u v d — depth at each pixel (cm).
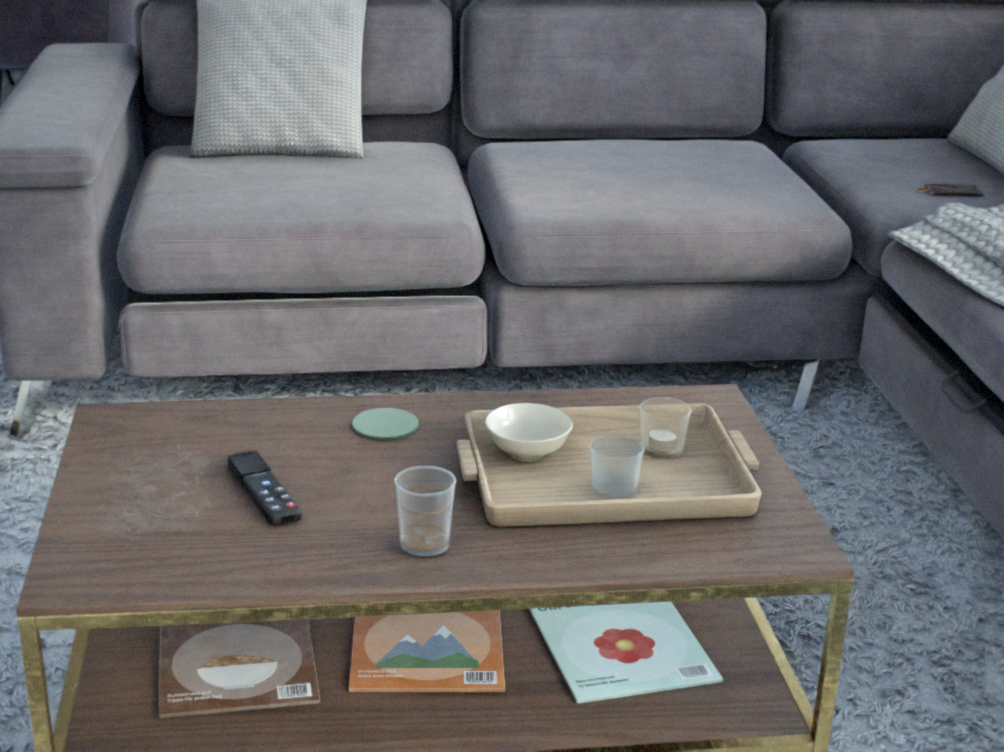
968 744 216.4
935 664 234.6
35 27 412.0
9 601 244.0
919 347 279.3
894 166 333.4
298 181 311.9
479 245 292.9
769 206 305.5
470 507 195.1
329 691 201.1
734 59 352.4
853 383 329.6
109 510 191.8
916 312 279.6
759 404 320.3
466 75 349.3
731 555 185.8
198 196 301.4
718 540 189.0
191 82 338.1
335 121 322.7
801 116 358.0
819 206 307.6
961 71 359.7
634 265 295.7
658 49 349.1
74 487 197.1
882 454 300.1
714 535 190.1
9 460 287.6
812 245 299.3
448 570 180.9
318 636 212.8
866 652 237.2
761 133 374.6
